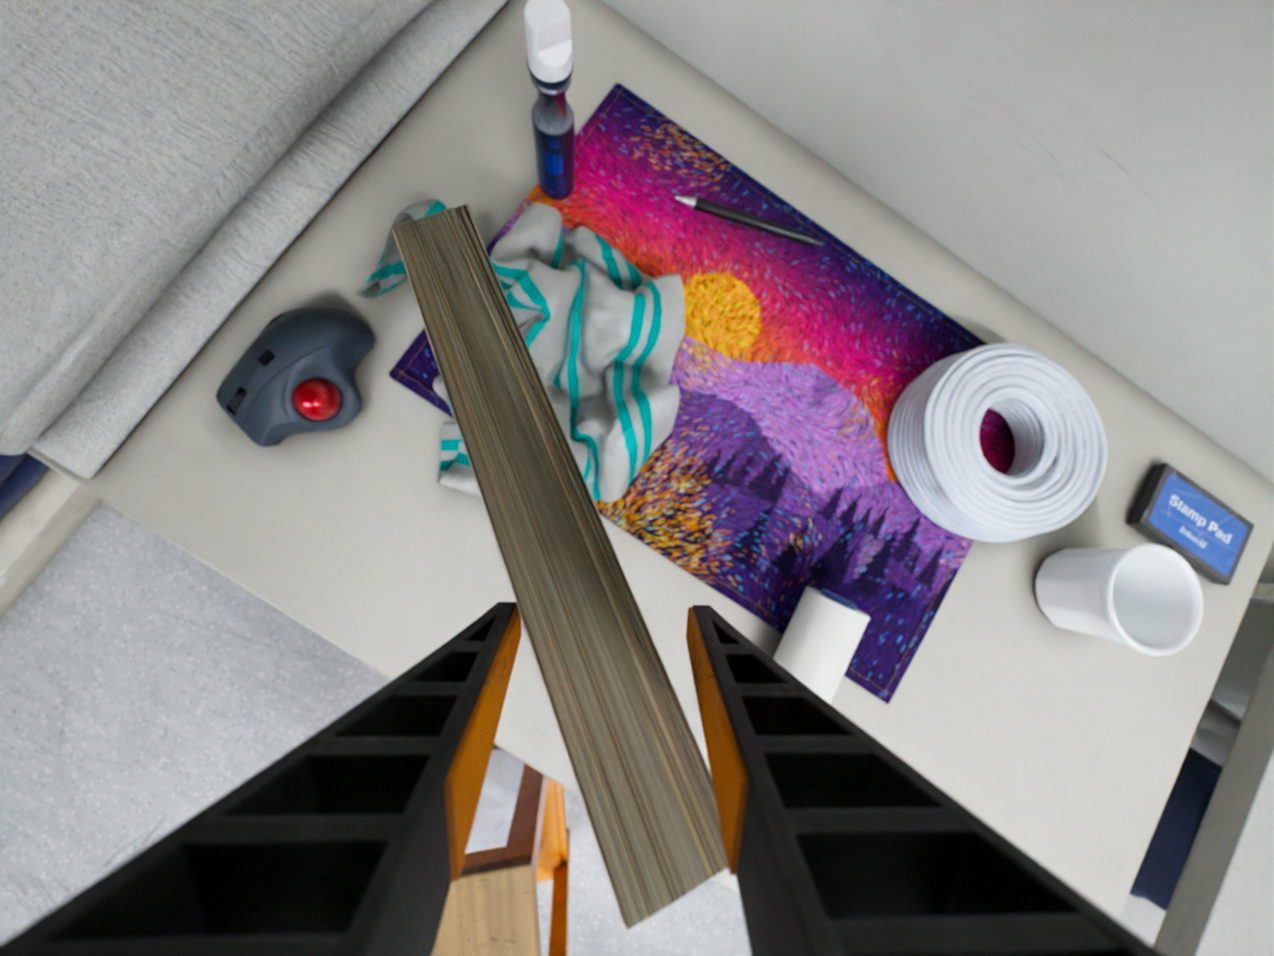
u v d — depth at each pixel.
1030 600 0.492
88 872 1.119
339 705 1.217
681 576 0.451
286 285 0.433
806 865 0.057
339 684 1.221
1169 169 0.366
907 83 0.413
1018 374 0.450
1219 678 1.001
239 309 0.426
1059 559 0.477
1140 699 0.496
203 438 0.412
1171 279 0.428
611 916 1.246
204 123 0.418
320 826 0.059
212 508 0.408
